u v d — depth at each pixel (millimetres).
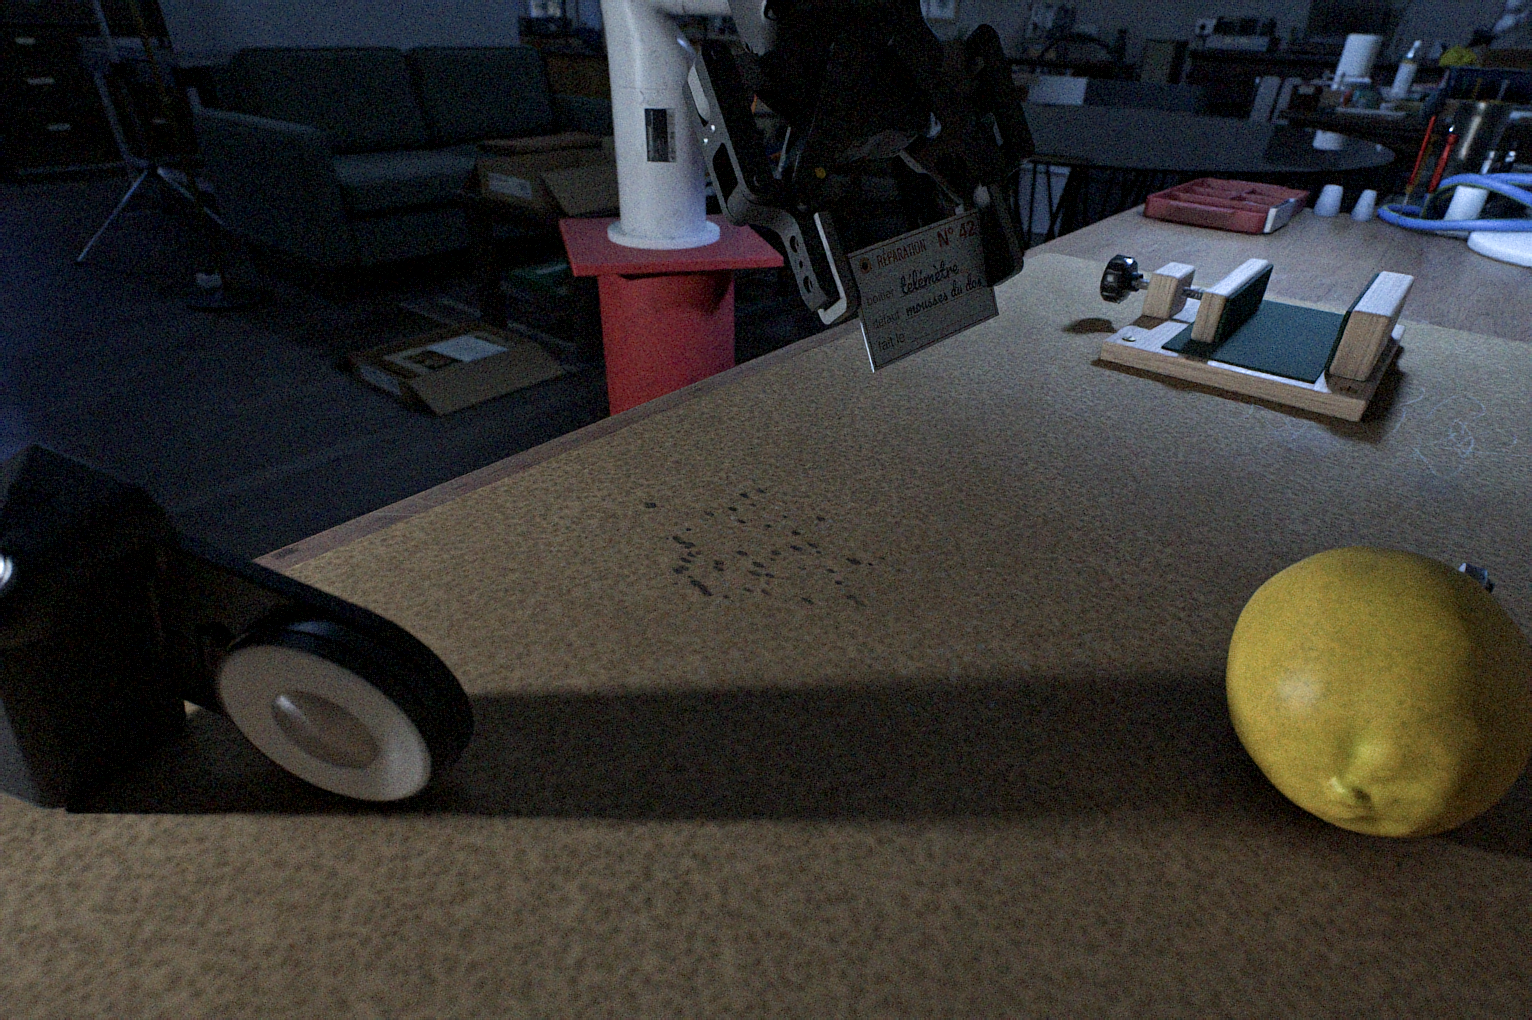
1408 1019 196
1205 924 215
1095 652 306
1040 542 369
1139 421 485
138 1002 189
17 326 2764
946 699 282
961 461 433
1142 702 284
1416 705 202
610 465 416
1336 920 217
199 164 5248
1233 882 226
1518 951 212
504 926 208
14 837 225
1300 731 217
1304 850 235
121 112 4877
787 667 293
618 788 245
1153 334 577
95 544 194
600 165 2560
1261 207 1006
